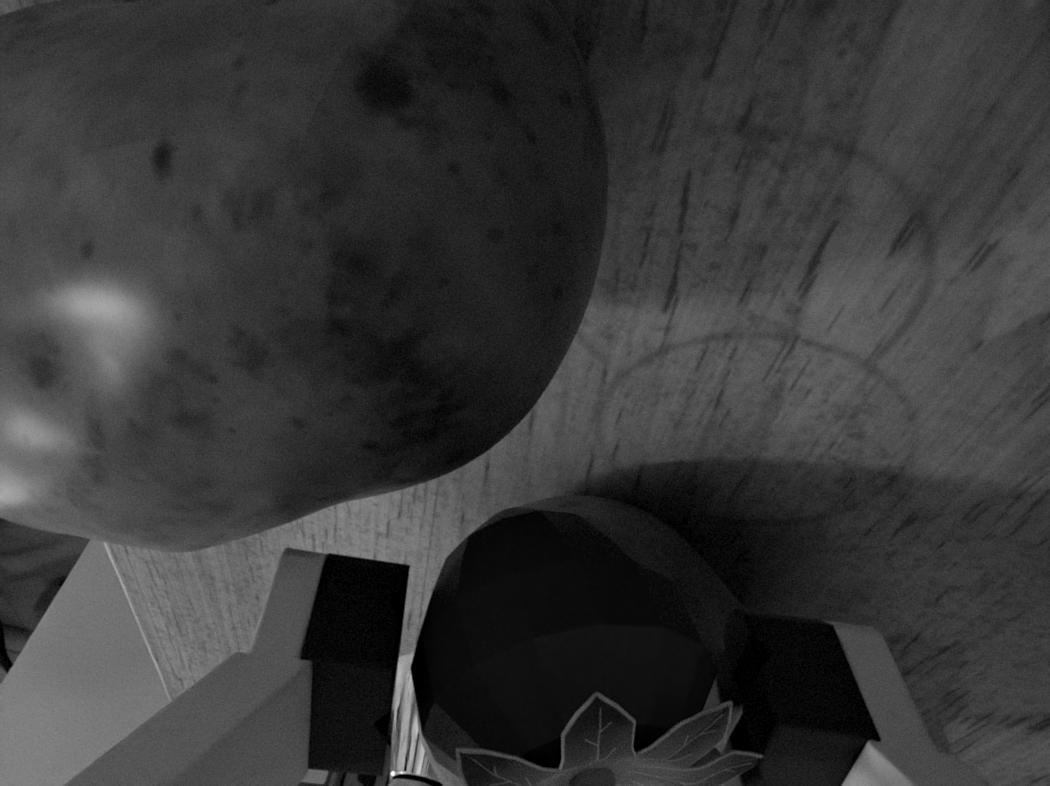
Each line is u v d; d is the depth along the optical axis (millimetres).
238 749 82
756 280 144
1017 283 134
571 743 81
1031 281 134
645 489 193
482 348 86
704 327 154
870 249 135
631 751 83
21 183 86
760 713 93
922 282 138
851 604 205
